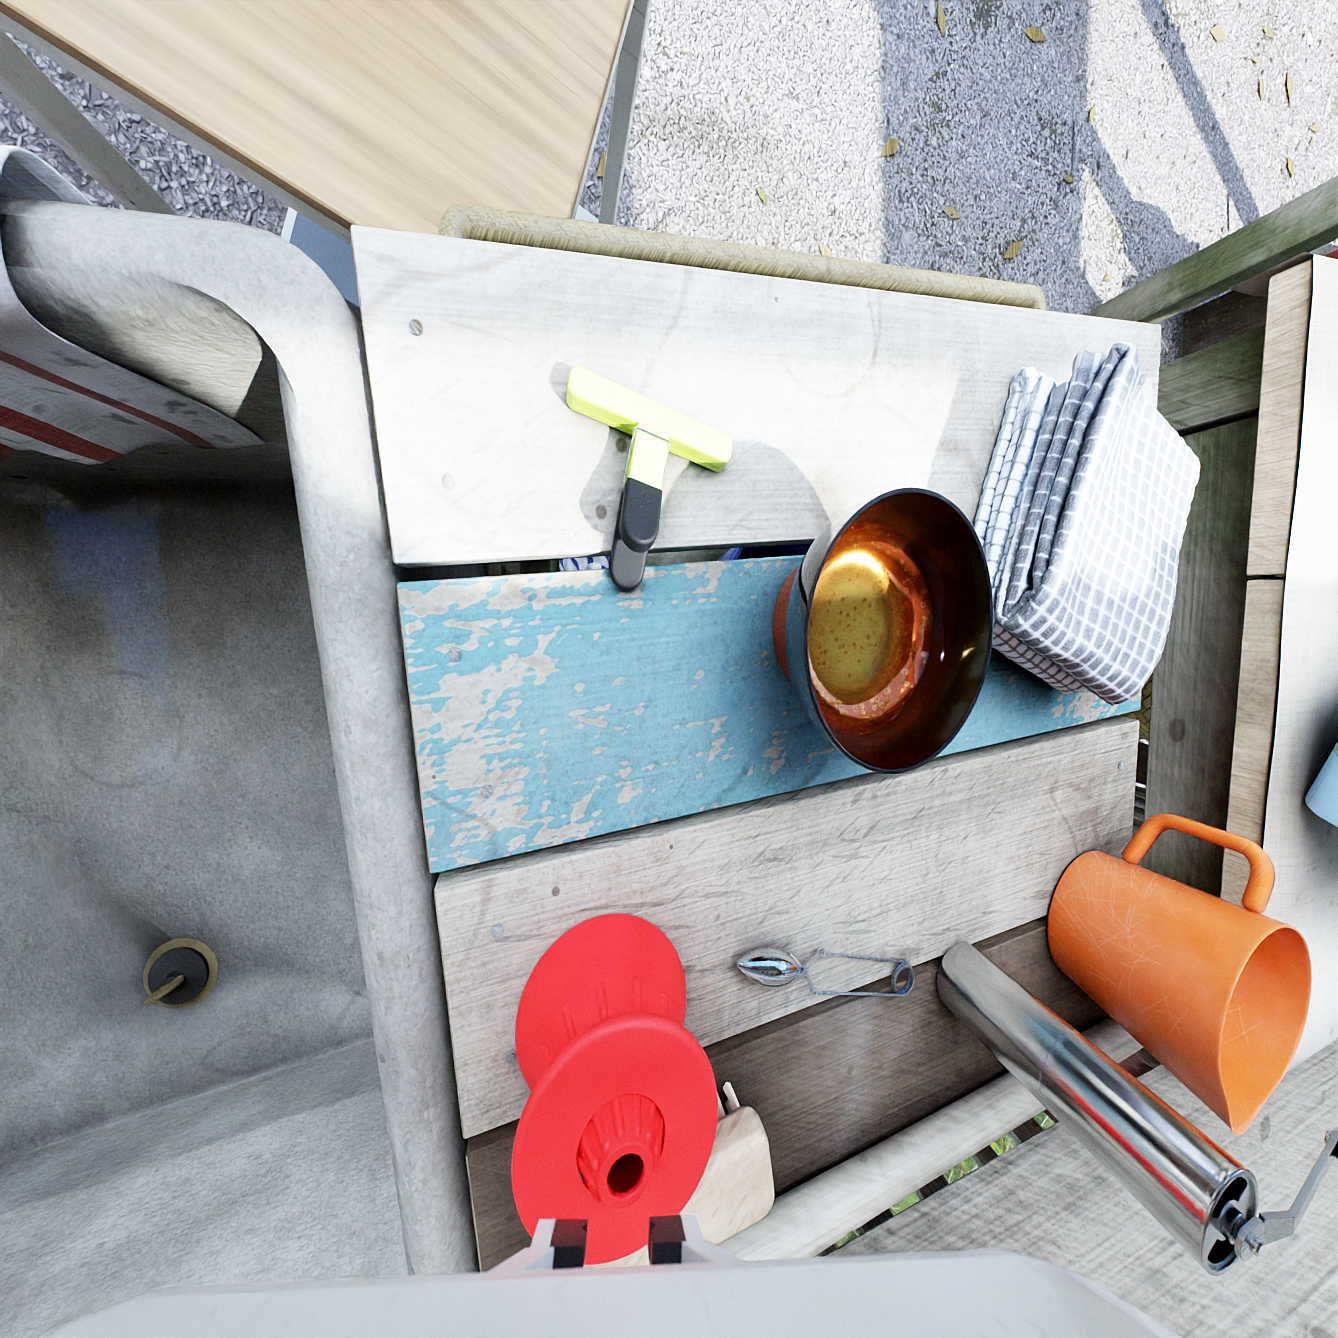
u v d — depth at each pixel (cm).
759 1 101.7
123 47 30.1
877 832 37.8
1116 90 133.5
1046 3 123.8
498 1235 31.4
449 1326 8.1
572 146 38.3
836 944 37.6
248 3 31.7
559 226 33.9
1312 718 40.3
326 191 33.9
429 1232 29.9
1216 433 44.6
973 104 120.0
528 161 37.5
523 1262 11.4
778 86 104.7
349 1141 43.4
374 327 24.7
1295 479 38.4
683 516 30.6
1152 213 142.0
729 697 32.7
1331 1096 45.5
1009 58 121.9
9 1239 38.4
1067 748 43.5
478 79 36.0
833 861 36.8
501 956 29.7
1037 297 47.6
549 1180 23.4
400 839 27.5
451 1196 30.5
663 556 85.6
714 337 30.1
